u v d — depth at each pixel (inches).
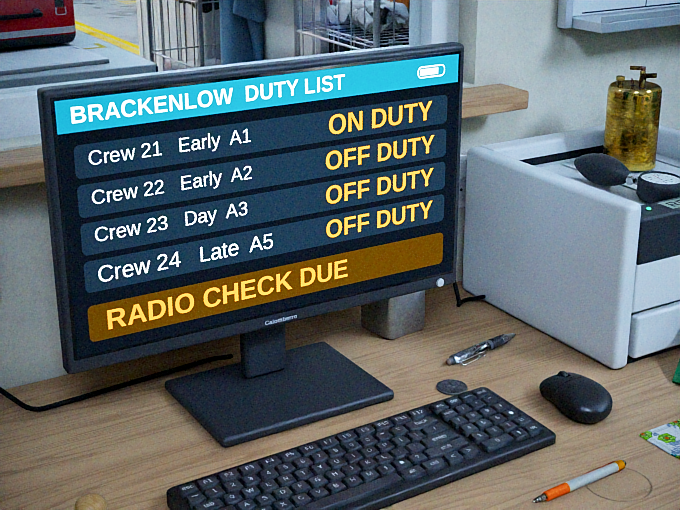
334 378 57.22
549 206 61.06
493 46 67.28
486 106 64.81
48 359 58.26
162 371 58.68
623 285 57.49
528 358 60.66
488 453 50.30
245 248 52.59
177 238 50.58
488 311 66.64
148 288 50.56
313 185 53.51
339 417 54.52
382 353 61.25
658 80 75.34
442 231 58.49
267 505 45.86
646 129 66.33
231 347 61.99
